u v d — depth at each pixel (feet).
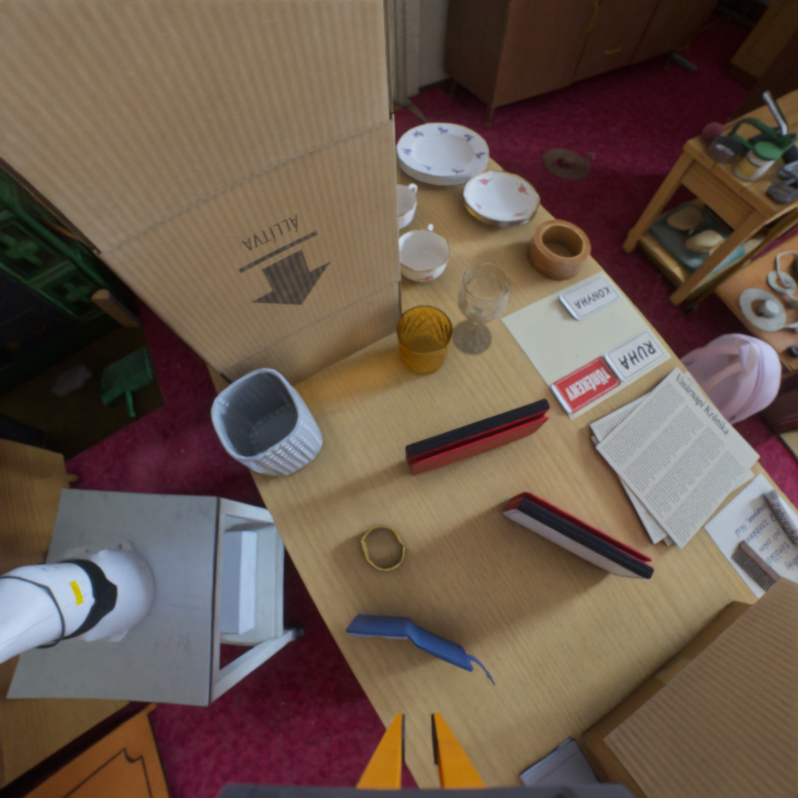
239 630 2.853
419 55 5.903
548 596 1.629
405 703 1.488
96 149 0.667
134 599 1.947
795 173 3.269
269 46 0.676
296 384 2.009
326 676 3.602
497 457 1.856
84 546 2.184
